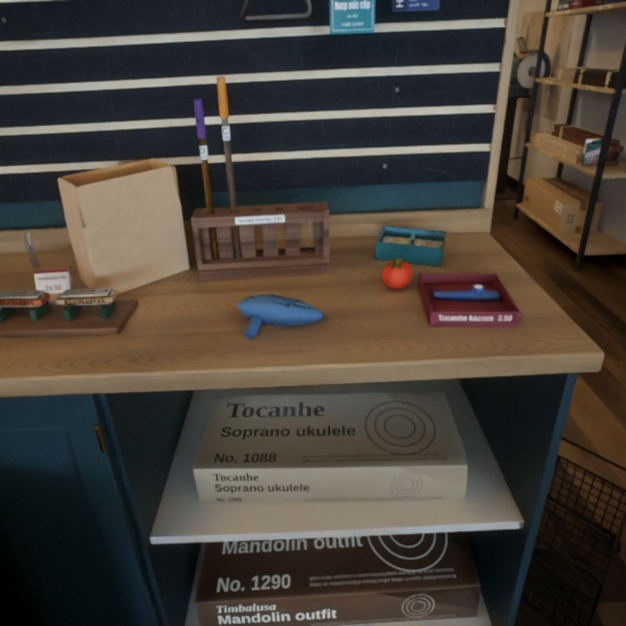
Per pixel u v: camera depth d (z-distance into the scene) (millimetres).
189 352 722
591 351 682
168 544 1017
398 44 956
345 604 1066
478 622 1097
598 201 3060
